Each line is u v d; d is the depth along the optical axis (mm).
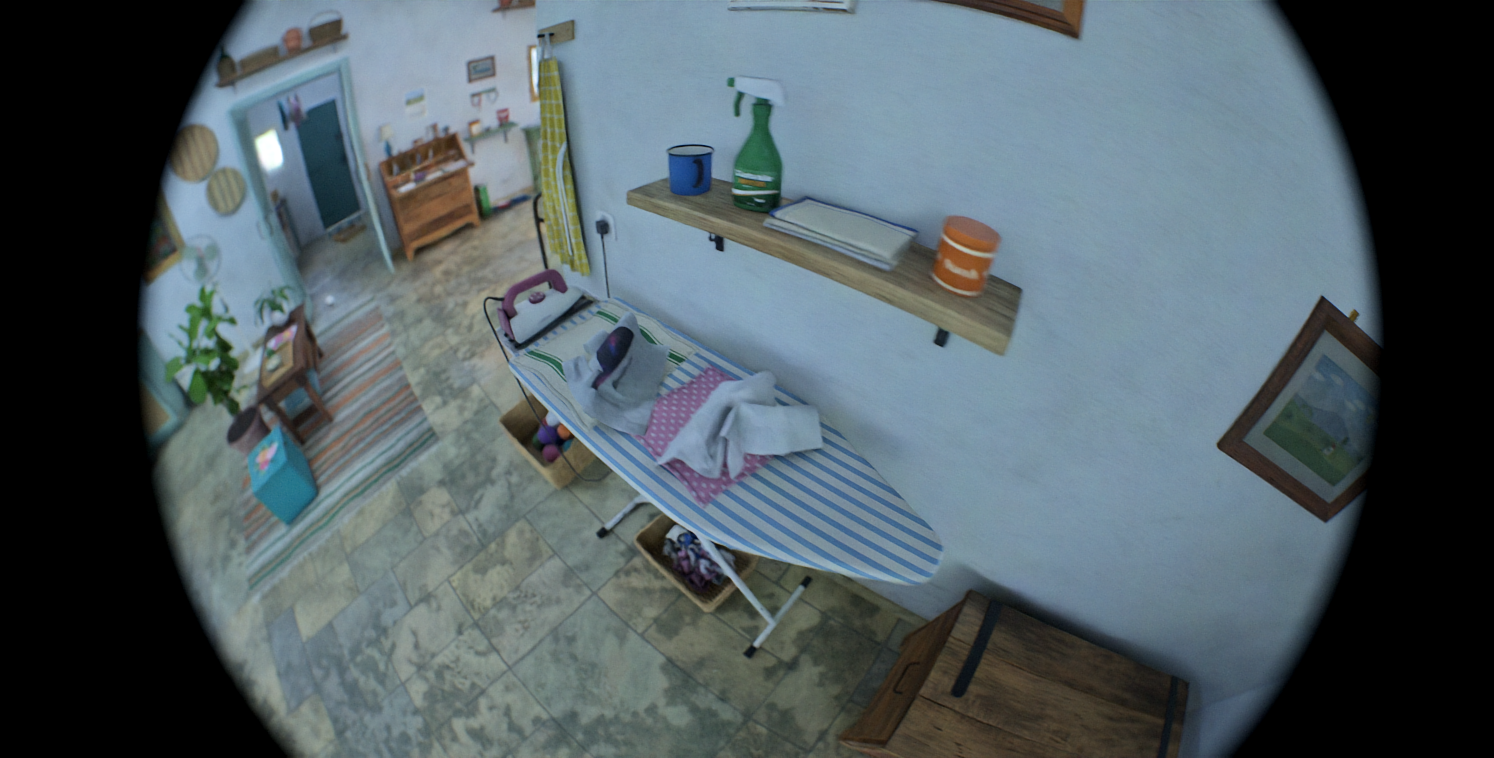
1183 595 524
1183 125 285
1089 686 596
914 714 639
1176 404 451
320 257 3335
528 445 1757
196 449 1043
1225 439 384
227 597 603
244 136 1172
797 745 922
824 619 1290
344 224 4155
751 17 581
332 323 2323
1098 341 518
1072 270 502
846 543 657
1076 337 542
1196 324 386
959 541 929
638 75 790
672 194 740
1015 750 518
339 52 1675
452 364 2119
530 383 889
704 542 1131
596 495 1619
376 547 1185
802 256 594
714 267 967
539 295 1041
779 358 992
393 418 1738
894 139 578
